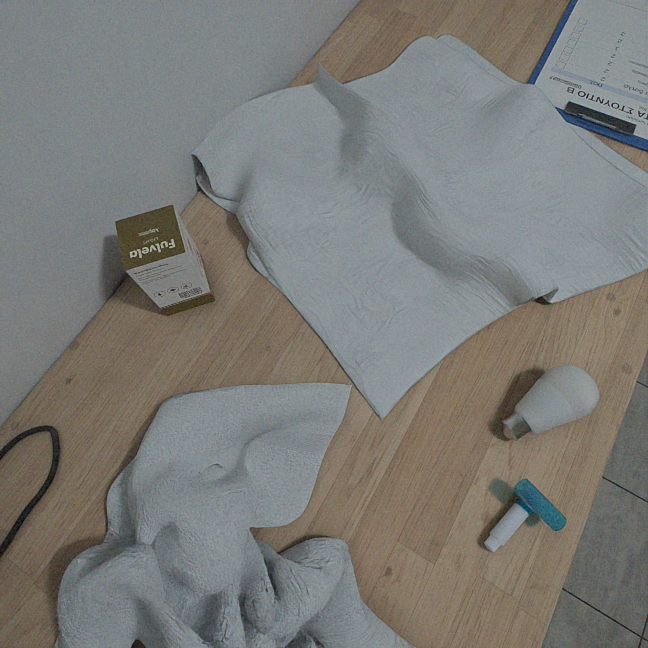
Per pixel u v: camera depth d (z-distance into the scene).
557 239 0.565
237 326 0.534
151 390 0.507
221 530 0.370
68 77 0.376
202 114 0.546
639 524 1.218
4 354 0.458
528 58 0.686
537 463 0.468
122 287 0.557
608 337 0.517
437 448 0.476
